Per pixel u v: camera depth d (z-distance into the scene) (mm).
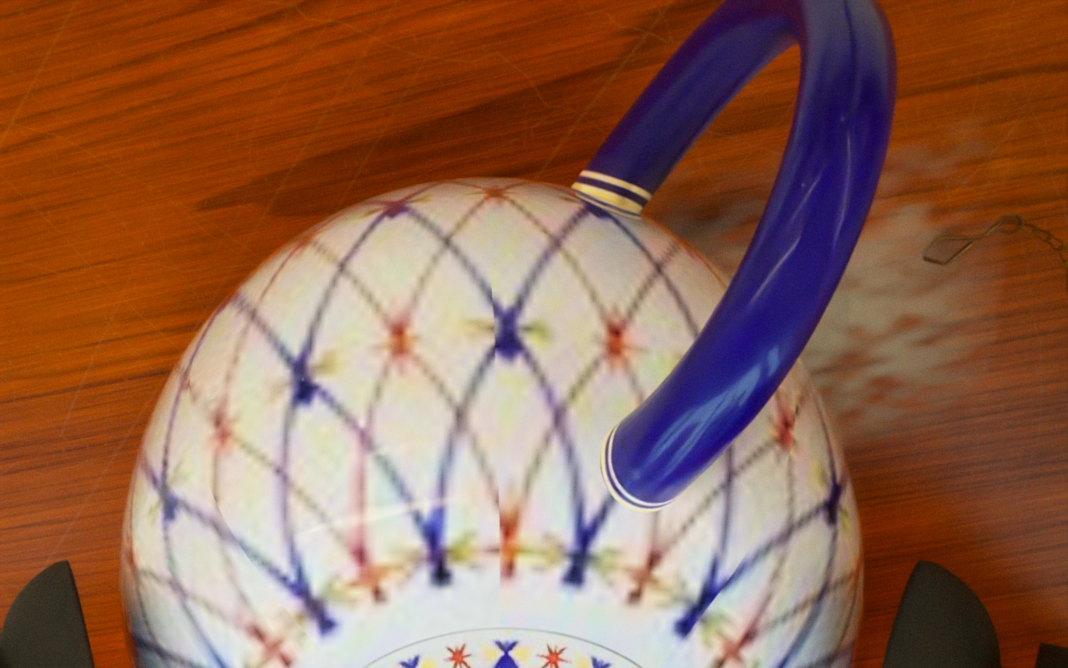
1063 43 217
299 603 143
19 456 279
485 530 136
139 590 163
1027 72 220
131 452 278
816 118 109
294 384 145
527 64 220
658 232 170
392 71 221
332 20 216
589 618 139
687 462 127
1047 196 235
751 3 137
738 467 143
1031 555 294
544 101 225
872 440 273
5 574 302
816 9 116
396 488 137
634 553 138
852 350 258
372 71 221
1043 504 284
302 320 151
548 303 143
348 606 141
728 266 246
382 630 141
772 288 111
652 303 148
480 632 139
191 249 245
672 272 157
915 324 254
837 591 156
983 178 233
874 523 288
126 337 258
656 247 162
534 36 217
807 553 149
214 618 150
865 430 271
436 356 139
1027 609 305
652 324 145
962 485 281
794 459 149
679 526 139
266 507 143
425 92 224
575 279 147
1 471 282
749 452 144
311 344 147
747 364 115
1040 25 215
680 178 234
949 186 234
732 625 145
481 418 136
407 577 138
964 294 249
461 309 143
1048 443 273
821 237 109
